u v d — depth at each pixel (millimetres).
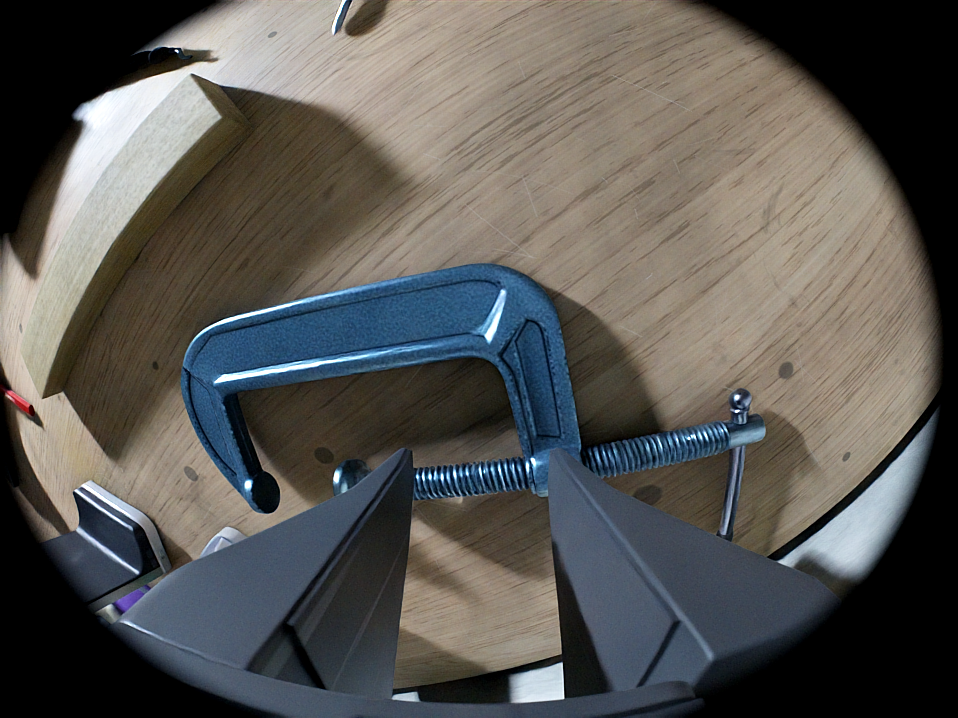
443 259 128
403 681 198
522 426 124
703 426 122
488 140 117
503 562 154
